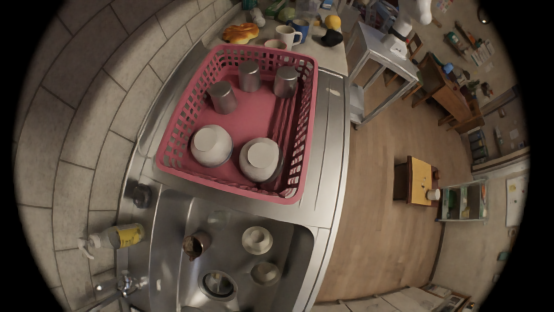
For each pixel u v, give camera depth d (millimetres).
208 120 383
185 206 467
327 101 423
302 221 329
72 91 89
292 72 352
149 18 186
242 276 441
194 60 440
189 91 305
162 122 379
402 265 975
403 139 1387
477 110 800
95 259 138
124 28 141
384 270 973
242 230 493
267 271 449
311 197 346
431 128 1507
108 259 182
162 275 313
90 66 109
